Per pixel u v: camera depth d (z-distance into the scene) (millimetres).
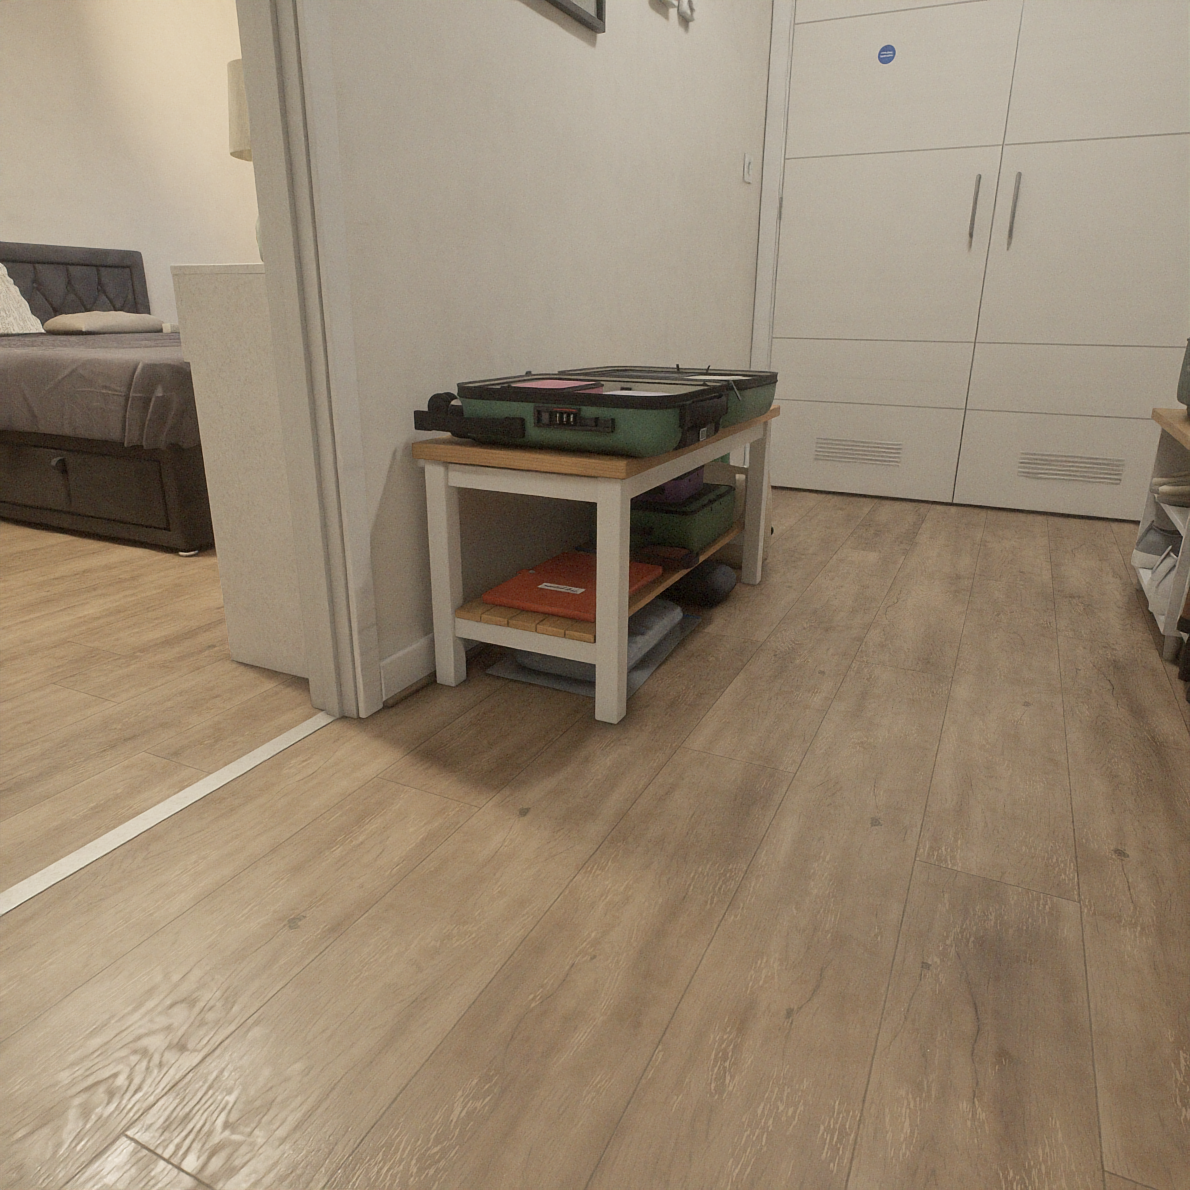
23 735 1412
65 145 3946
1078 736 1443
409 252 1428
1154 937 979
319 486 1357
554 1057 815
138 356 2296
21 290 3791
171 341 3210
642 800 1243
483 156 1574
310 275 1254
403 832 1161
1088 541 2674
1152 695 1600
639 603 1611
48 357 2433
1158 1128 750
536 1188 694
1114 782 1302
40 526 2733
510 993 891
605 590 1401
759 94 2948
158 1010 865
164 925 983
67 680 1619
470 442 1479
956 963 938
